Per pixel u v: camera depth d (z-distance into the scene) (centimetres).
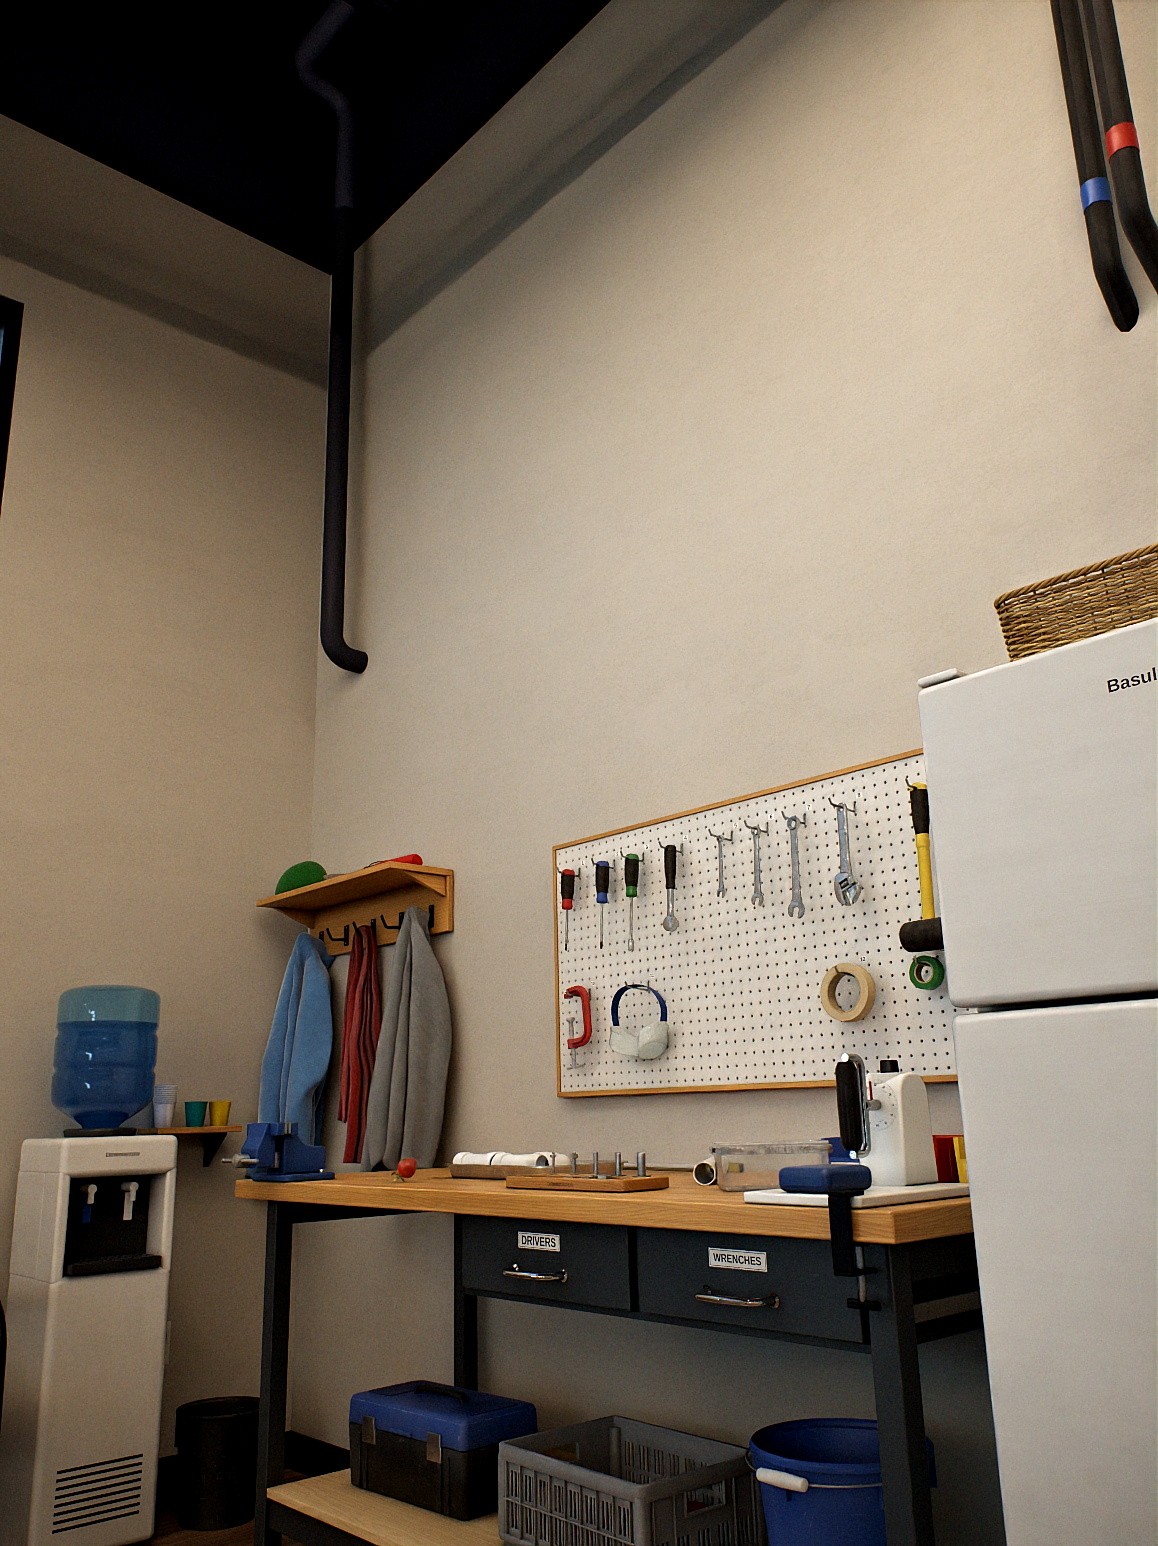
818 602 265.6
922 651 243.4
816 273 281.8
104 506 392.3
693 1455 227.0
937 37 265.9
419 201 432.4
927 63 266.9
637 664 306.5
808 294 282.6
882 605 252.6
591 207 353.1
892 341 261.8
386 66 470.1
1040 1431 134.1
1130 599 153.1
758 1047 255.1
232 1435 316.0
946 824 155.1
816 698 261.7
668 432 311.8
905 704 244.4
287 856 409.6
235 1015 385.0
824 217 282.7
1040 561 227.0
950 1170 203.6
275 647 424.0
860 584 257.7
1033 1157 139.7
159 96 441.2
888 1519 152.6
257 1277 371.5
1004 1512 135.9
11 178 395.1
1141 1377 127.3
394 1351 336.2
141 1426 304.5
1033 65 245.9
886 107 273.8
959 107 258.3
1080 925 139.9
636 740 302.3
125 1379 304.4
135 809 377.5
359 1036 360.4
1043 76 243.7
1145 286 220.1
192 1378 352.2
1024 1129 141.0
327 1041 373.6
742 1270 175.3
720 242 308.5
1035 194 240.7
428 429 402.3
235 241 450.1
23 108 403.4
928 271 257.5
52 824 359.4
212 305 437.1
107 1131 321.5
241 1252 369.9
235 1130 361.1
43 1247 305.5
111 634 384.5
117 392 404.2
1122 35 231.8
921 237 260.4
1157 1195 129.0
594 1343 280.2
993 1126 143.9
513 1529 220.4
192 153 445.6
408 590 395.4
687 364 310.5
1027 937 144.5
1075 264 231.5
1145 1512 124.9
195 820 390.1
